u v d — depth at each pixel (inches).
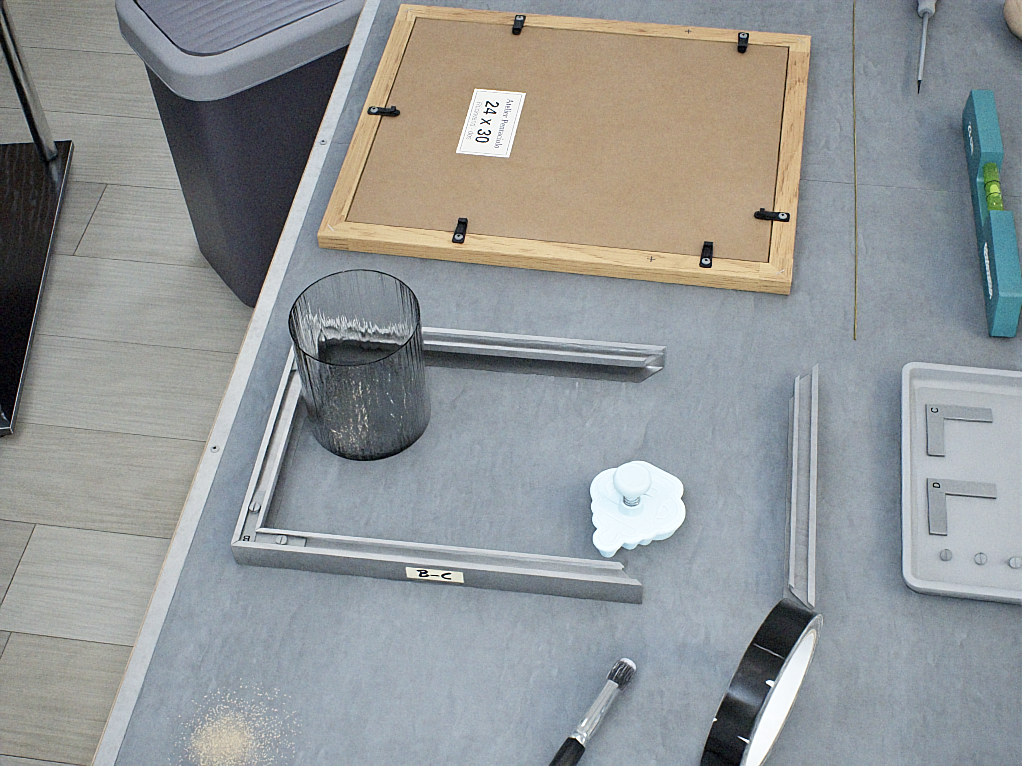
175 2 79.65
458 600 36.09
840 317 41.41
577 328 41.48
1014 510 36.99
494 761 33.42
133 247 94.93
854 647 34.92
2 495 82.97
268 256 88.17
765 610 35.63
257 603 36.22
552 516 37.54
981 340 40.71
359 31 50.24
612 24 49.05
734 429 39.08
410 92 47.26
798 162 44.58
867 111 46.79
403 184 44.59
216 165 82.33
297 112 82.22
